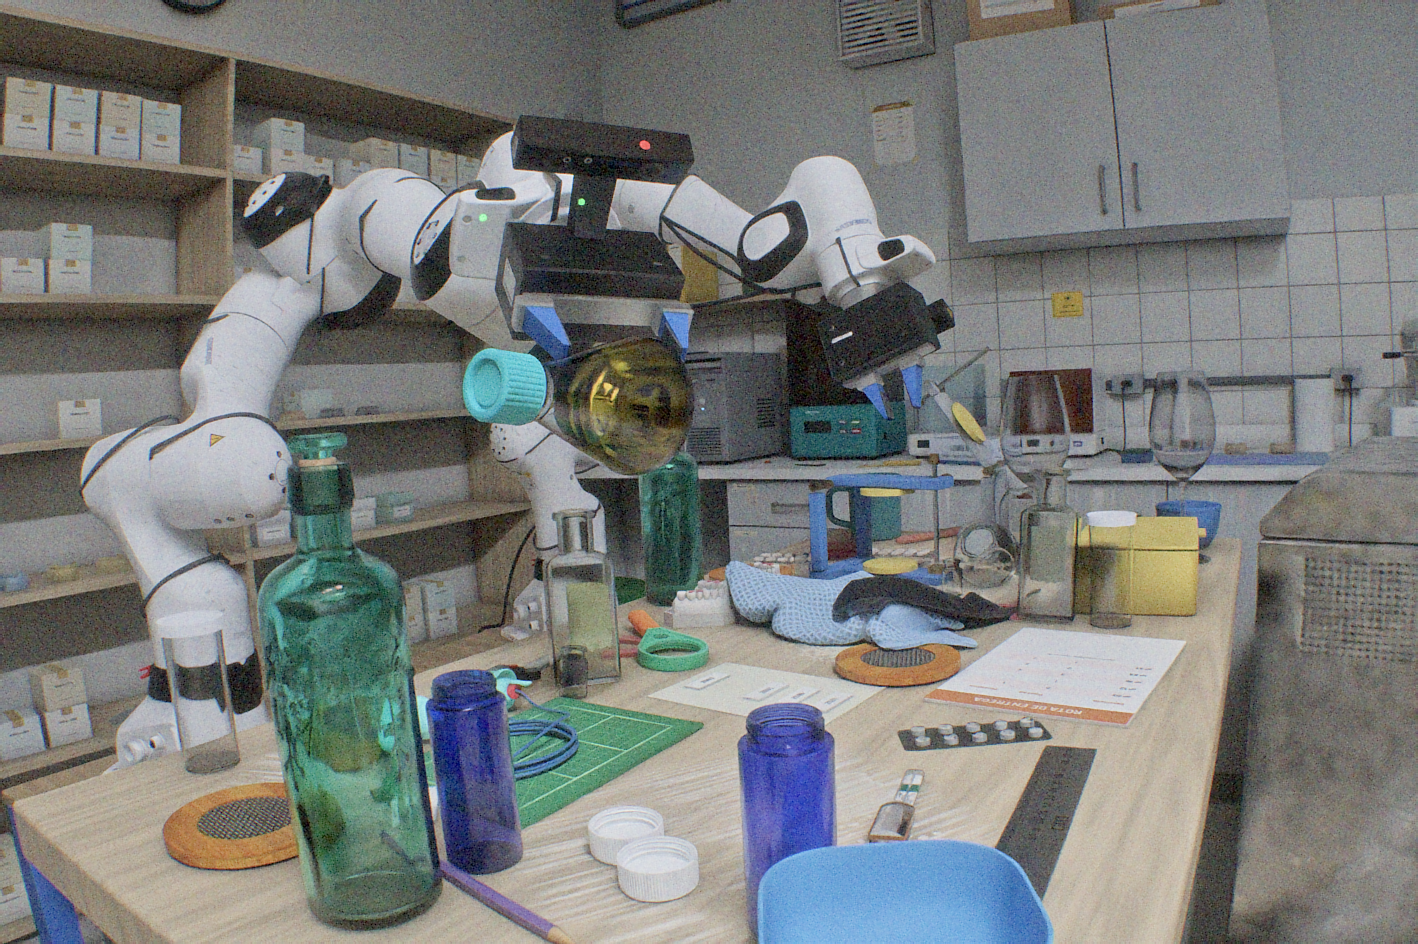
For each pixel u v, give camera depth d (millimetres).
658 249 668
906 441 2997
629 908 393
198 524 861
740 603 885
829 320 1059
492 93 3101
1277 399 2481
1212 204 2246
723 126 3352
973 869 345
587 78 3541
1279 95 2382
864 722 618
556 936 361
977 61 2529
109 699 1942
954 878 349
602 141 608
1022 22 2475
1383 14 2186
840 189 1060
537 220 676
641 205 1233
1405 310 2262
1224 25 2164
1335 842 1087
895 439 2909
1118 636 764
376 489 2684
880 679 687
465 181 2662
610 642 731
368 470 2658
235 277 2031
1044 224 2487
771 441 3129
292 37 2390
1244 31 2139
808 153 3188
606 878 421
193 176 1895
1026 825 446
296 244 987
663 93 3473
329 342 2534
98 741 1677
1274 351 2473
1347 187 2315
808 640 814
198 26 2128
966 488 2419
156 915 364
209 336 944
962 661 741
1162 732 550
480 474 2974
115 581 1735
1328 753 1095
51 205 1811
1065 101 2415
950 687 670
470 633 2639
